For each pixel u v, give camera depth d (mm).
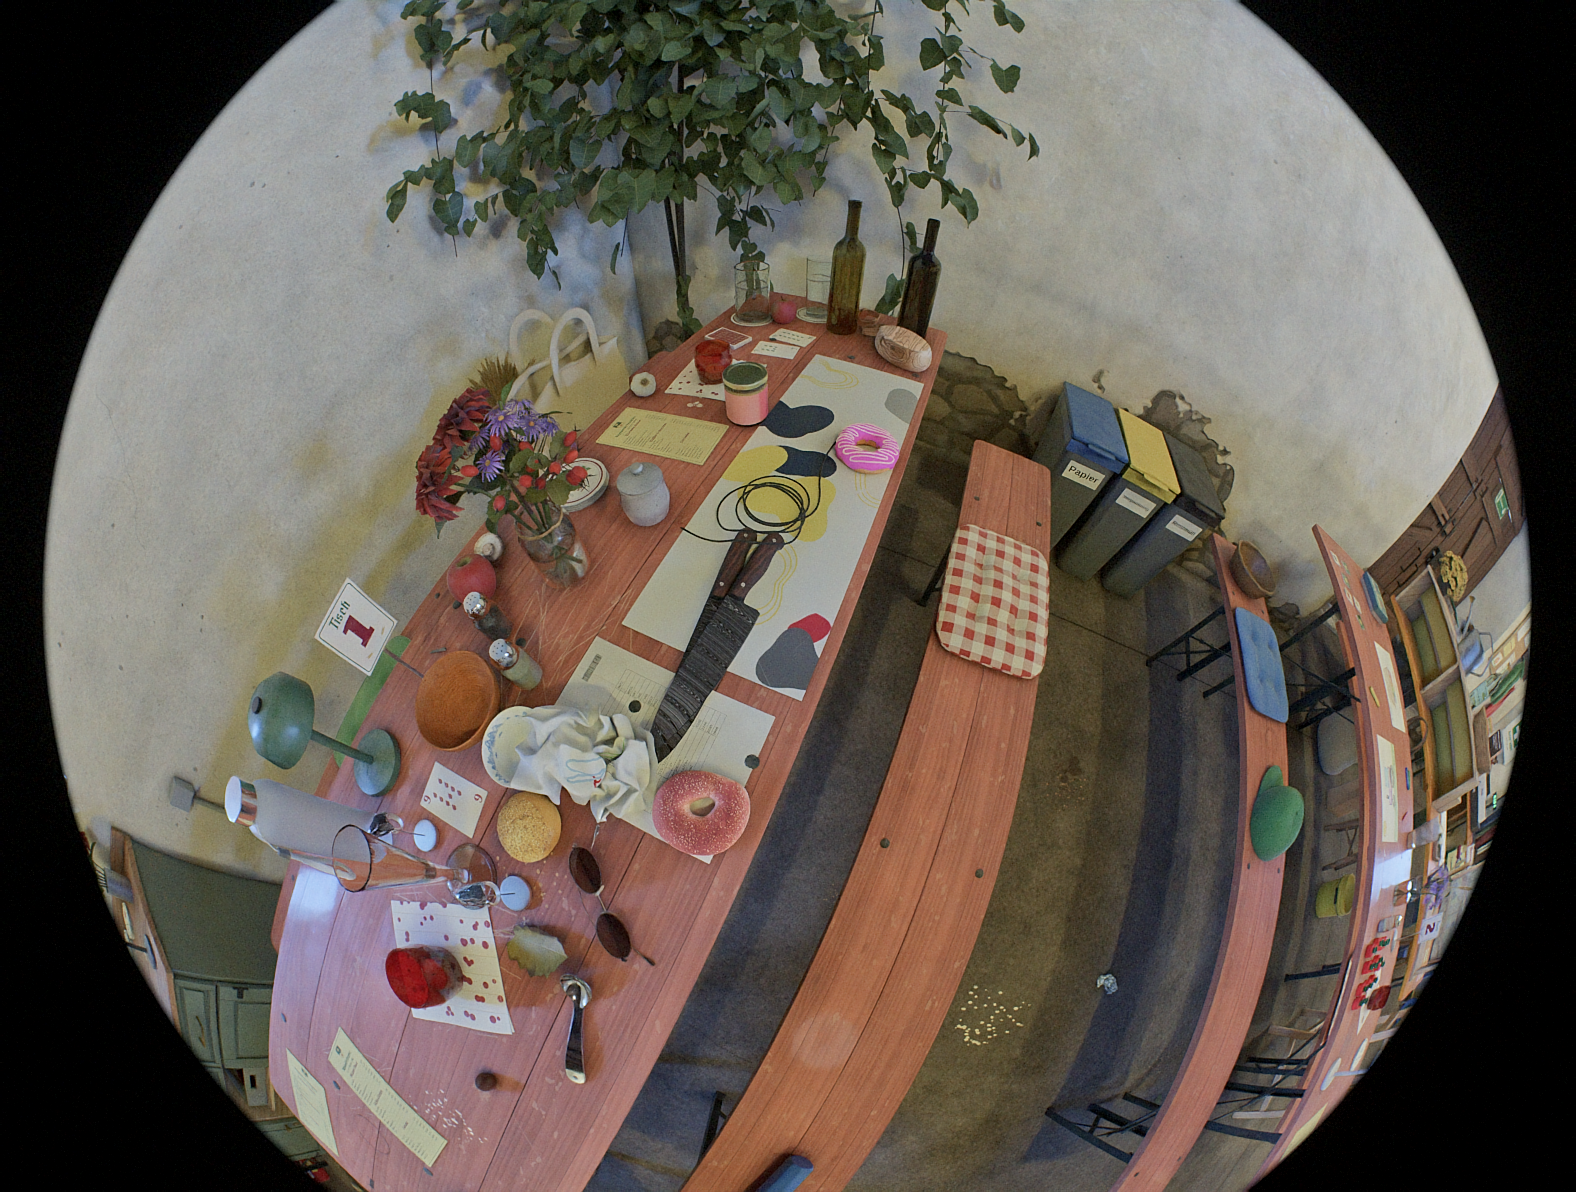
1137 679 1315
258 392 458
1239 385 904
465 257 866
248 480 513
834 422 729
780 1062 450
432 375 981
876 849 645
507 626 492
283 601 707
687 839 373
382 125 327
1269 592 866
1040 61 457
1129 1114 453
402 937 288
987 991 827
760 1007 824
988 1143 525
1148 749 1176
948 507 1691
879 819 671
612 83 822
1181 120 369
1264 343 733
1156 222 699
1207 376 968
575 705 462
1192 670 1252
